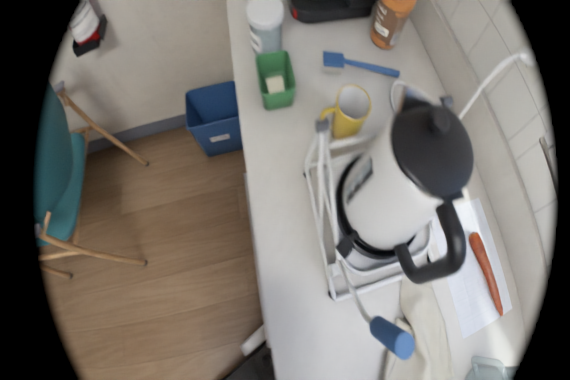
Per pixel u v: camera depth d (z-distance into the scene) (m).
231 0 0.731
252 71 0.644
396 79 0.658
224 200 1.431
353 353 0.452
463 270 0.506
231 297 1.272
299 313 0.471
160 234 1.353
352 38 0.698
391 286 0.492
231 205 1.423
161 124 1.494
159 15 0.949
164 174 1.464
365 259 0.456
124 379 1.111
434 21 0.637
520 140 0.459
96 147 1.466
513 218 0.492
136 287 1.258
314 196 0.533
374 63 0.672
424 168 0.268
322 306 0.476
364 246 0.446
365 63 0.632
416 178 0.267
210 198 1.431
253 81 0.634
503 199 0.515
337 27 0.709
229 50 1.205
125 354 1.150
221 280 1.296
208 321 1.230
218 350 1.191
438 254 0.516
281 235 0.515
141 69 1.134
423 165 0.269
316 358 0.447
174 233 1.359
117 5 0.845
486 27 0.487
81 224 1.342
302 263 0.500
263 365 0.966
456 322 0.473
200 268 1.309
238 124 1.301
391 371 0.435
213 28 1.081
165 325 1.211
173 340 1.191
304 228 0.522
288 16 0.715
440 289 0.493
